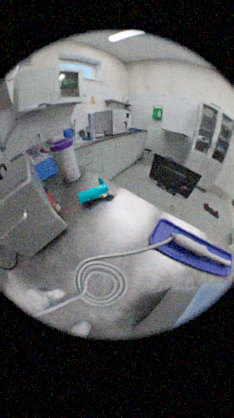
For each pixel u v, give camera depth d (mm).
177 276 109
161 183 1651
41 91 398
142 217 259
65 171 345
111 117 1022
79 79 593
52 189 356
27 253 114
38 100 450
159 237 203
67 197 322
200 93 581
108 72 926
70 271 136
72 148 324
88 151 1030
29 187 104
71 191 347
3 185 79
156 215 260
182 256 146
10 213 79
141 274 136
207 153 1069
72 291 94
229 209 941
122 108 1876
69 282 112
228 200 1040
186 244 147
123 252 177
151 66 730
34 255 140
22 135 673
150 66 742
